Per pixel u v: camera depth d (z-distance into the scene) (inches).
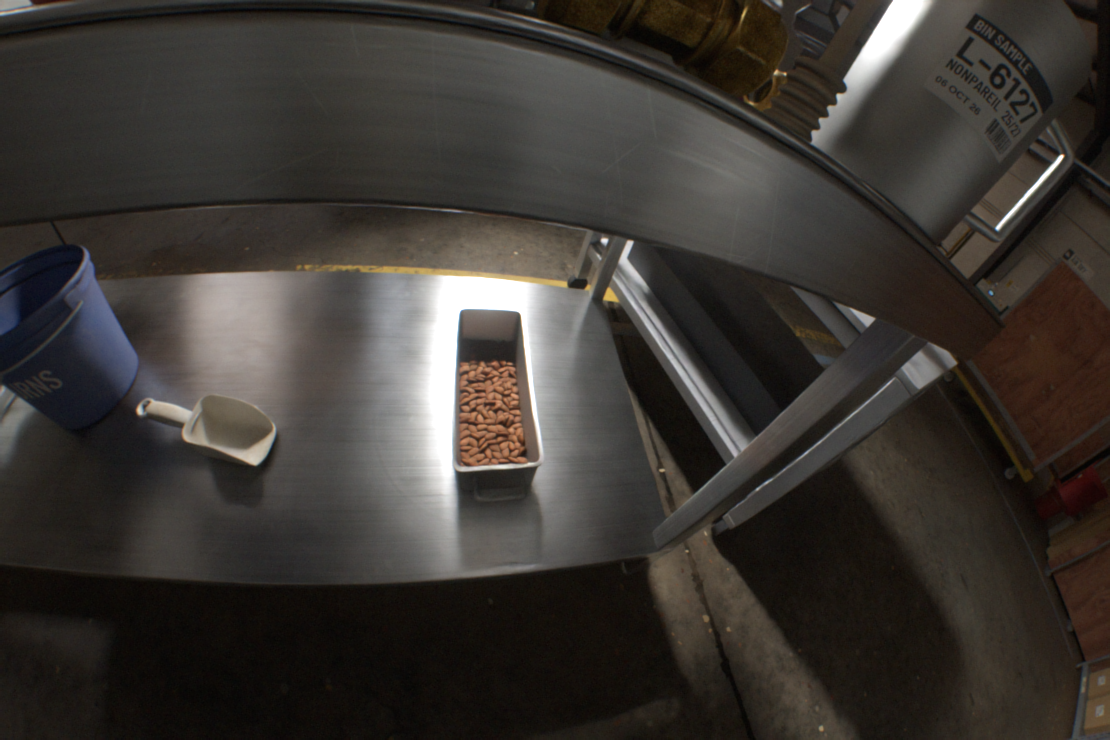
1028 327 82.77
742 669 27.87
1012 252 272.85
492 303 29.64
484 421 22.76
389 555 15.59
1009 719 35.01
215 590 12.04
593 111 2.31
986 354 96.19
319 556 13.36
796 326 73.45
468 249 44.08
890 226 4.21
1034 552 75.84
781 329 39.82
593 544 21.76
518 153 2.40
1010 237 260.95
